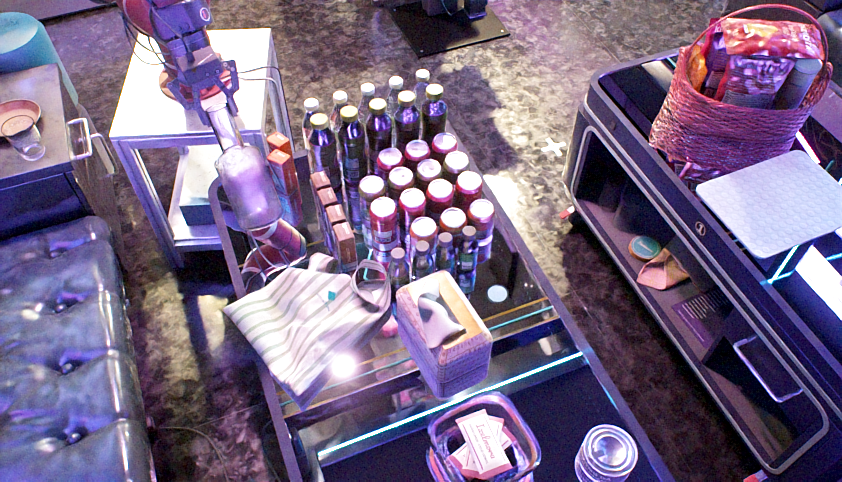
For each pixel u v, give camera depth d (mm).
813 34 1773
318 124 1625
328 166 1722
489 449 1305
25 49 2054
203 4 1242
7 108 1937
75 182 1885
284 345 1503
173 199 2386
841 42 2540
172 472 1941
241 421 2035
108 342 1715
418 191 1644
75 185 1892
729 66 1799
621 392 2099
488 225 1646
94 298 1799
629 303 2297
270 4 3347
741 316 1719
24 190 1839
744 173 1836
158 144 1915
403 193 1639
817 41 1751
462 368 1446
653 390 2104
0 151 1848
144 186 2036
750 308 1671
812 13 2645
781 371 1640
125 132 1886
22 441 1557
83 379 1649
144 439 1608
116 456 1532
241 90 1996
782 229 1718
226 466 1953
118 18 3269
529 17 3292
